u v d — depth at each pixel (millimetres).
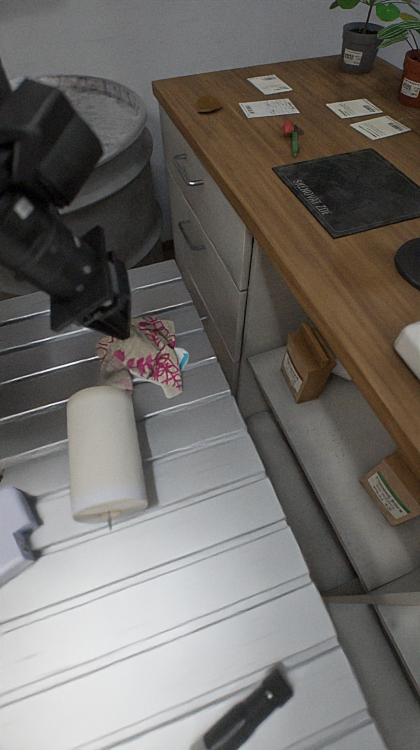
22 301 579
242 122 762
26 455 447
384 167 656
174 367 481
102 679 324
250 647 337
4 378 500
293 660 340
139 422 476
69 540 397
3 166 250
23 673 326
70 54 1160
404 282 500
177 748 299
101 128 923
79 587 364
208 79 892
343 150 696
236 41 1291
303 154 688
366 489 762
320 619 348
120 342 453
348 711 310
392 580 681
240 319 849
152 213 1087
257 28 1280
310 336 771
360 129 738
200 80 889
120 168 862
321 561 1047
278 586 374
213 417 466
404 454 393
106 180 846
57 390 489
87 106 997
